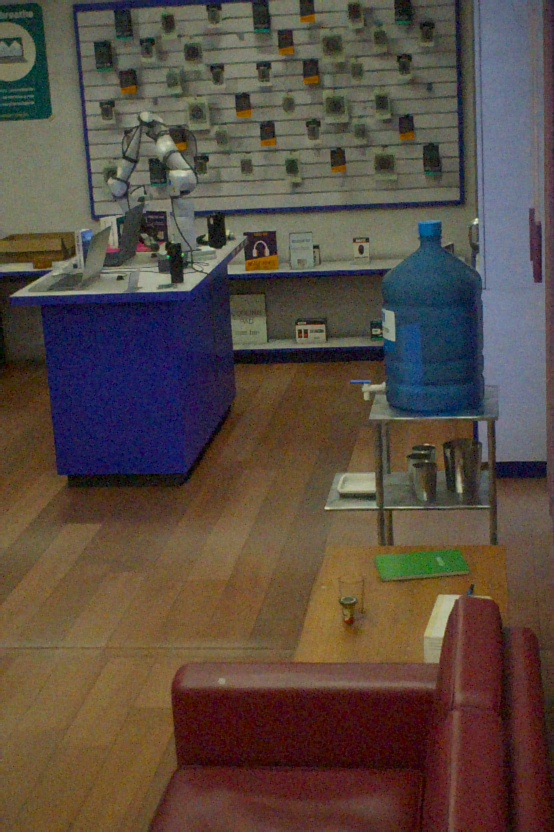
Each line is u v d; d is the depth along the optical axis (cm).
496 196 536.2
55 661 422.5
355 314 788.4
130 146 636.8
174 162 616.1
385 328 390.7
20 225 800.9
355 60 743.1
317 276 759.9
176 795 260.6
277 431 647.9
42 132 785.8
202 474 591.7
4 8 771.1
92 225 795.6
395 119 757.5
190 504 555.2
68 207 794.7
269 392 717.5
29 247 769.2
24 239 795.5
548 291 368.6
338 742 269.1
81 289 558.9
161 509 551.4
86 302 551.8
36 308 812.1
